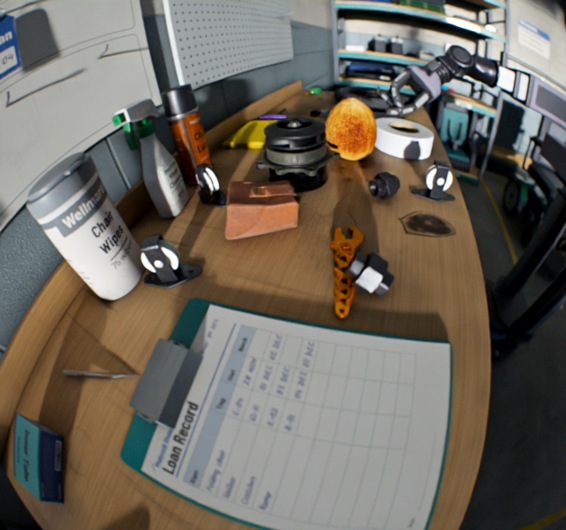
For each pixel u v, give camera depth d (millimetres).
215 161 565
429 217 368
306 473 160
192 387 222
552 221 591
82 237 228
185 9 331
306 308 283
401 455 159
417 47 1455
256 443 183
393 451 163
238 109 703
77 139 269
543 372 704
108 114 307
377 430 180
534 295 1015
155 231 406
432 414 179
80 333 272
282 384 221
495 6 623
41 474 90
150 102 308
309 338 252
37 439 119
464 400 183
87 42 192
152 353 233
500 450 547
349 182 448
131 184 426
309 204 411
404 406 191
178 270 335
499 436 596
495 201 1643
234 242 366
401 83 394
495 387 760
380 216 378
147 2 247
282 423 195
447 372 204
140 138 321
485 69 314
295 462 169
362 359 230
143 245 275
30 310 230
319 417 196
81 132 271
